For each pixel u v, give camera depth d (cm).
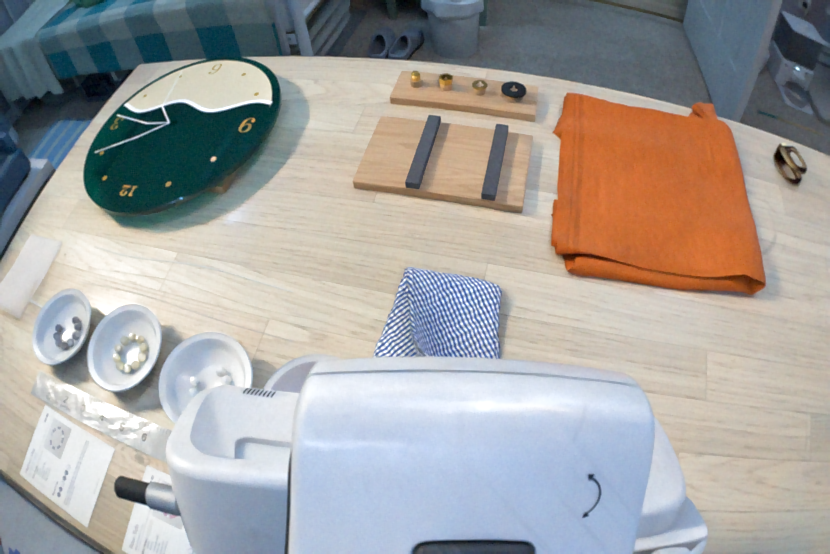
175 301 41.3
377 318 38.7
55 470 33.4
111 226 47.1
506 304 38.2
